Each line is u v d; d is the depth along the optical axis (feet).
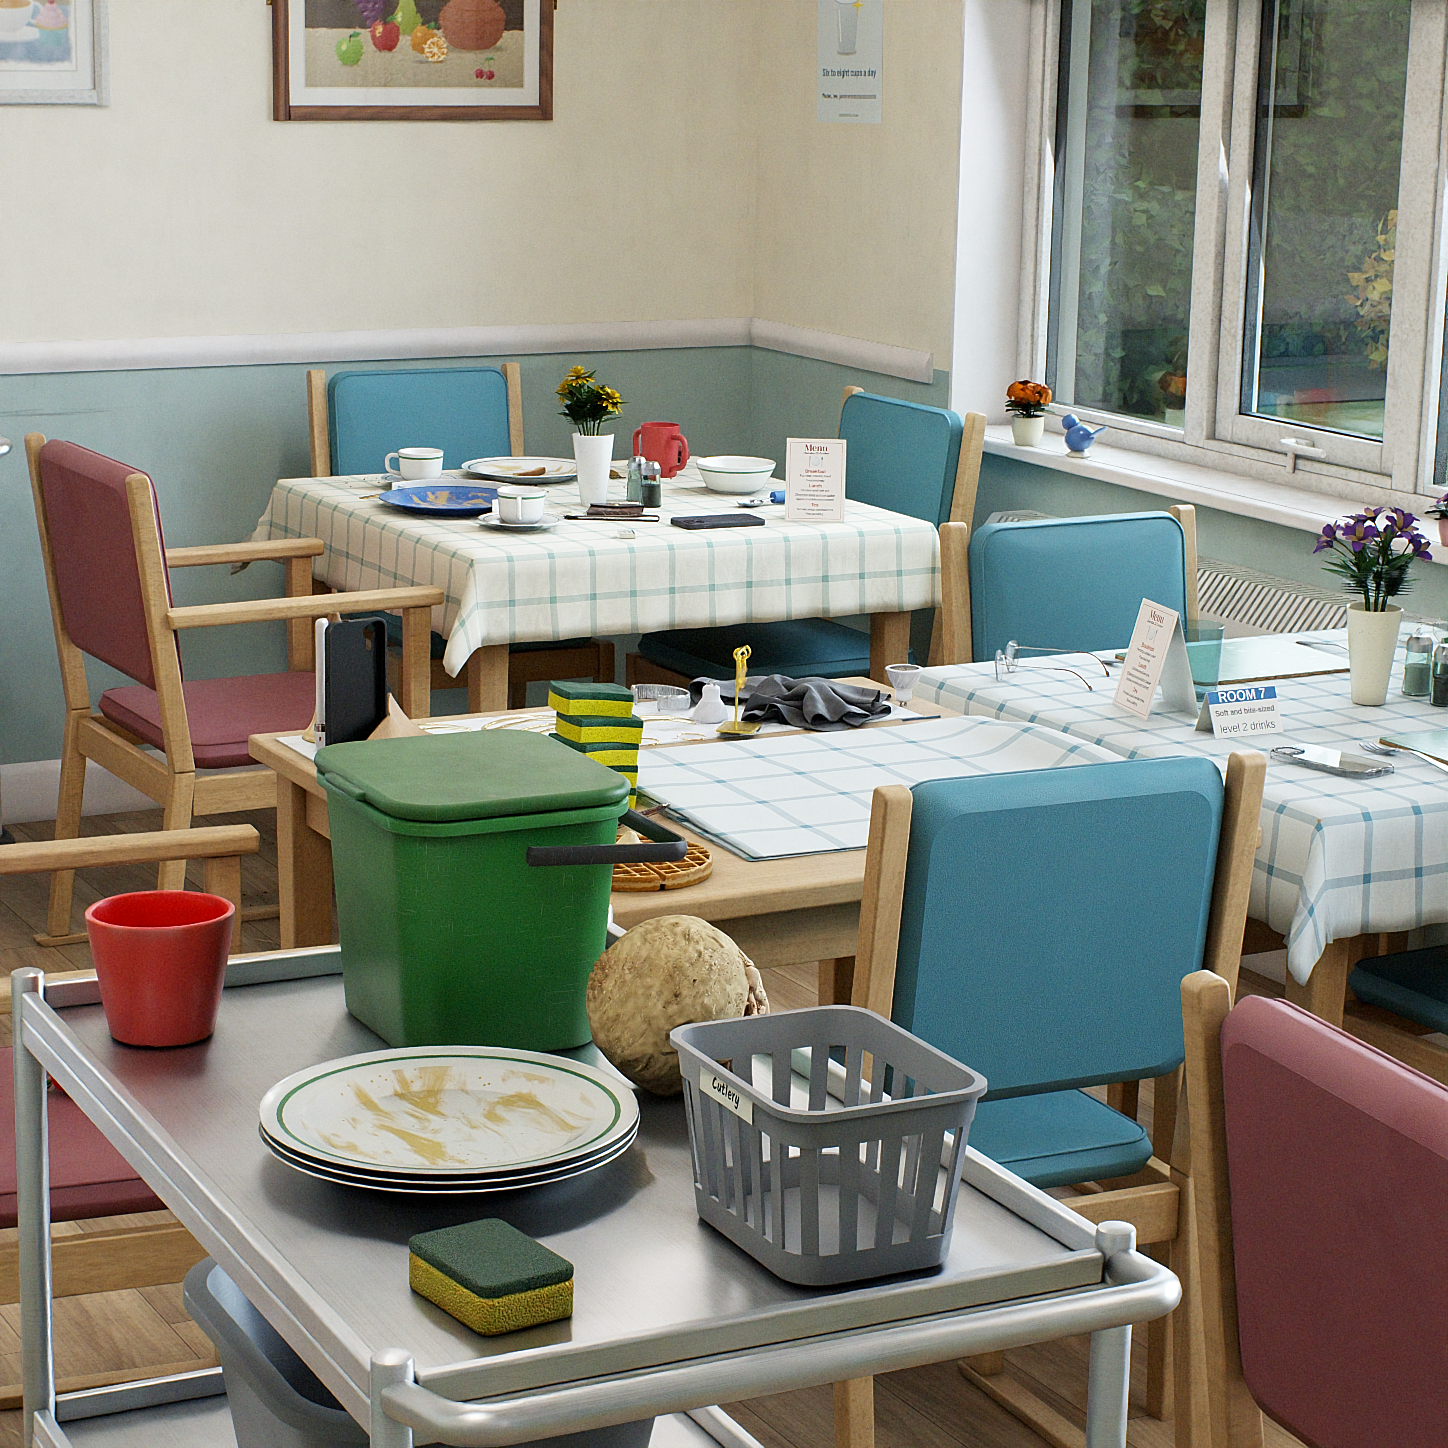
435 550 17.980
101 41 20.637
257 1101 7.532
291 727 17.635
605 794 7.765
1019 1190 6.907
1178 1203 11.654
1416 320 17.840
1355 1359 8.178
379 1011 7.954
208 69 21.071
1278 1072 8.256
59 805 18.676
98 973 7.896
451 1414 5.714
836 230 22.226
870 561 18.778
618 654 23.392
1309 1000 12.732
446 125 21.934
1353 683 14.355
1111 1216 11.536
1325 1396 8.361
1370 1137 7.894
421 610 17.629
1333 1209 8.132
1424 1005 13.393
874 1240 6.531
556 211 22.450
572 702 12.175
